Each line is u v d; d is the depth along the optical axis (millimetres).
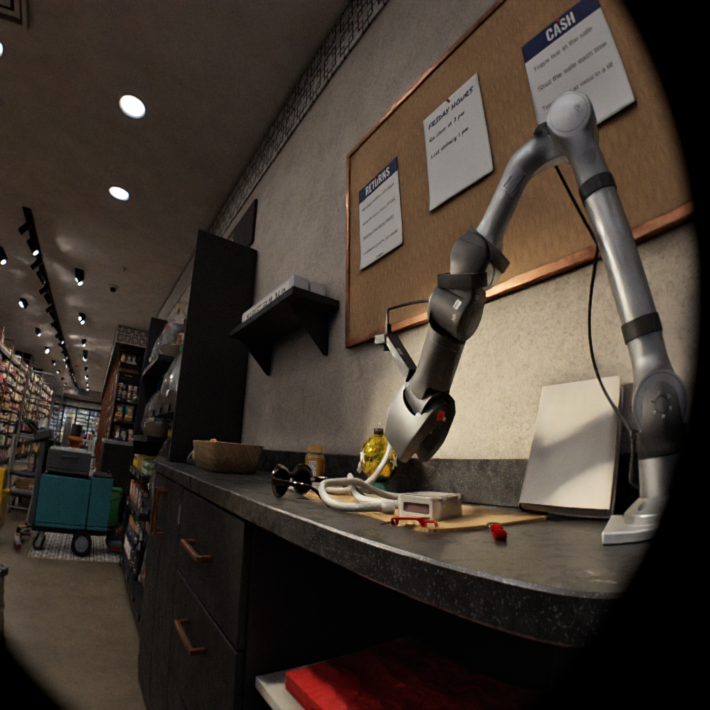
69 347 9599
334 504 584
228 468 1327
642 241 567
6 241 4301
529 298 756
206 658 755
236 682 620
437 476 848
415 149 1152
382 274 1192
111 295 5774
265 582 693
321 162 1766
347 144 1572
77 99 2381
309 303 1375
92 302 6145
